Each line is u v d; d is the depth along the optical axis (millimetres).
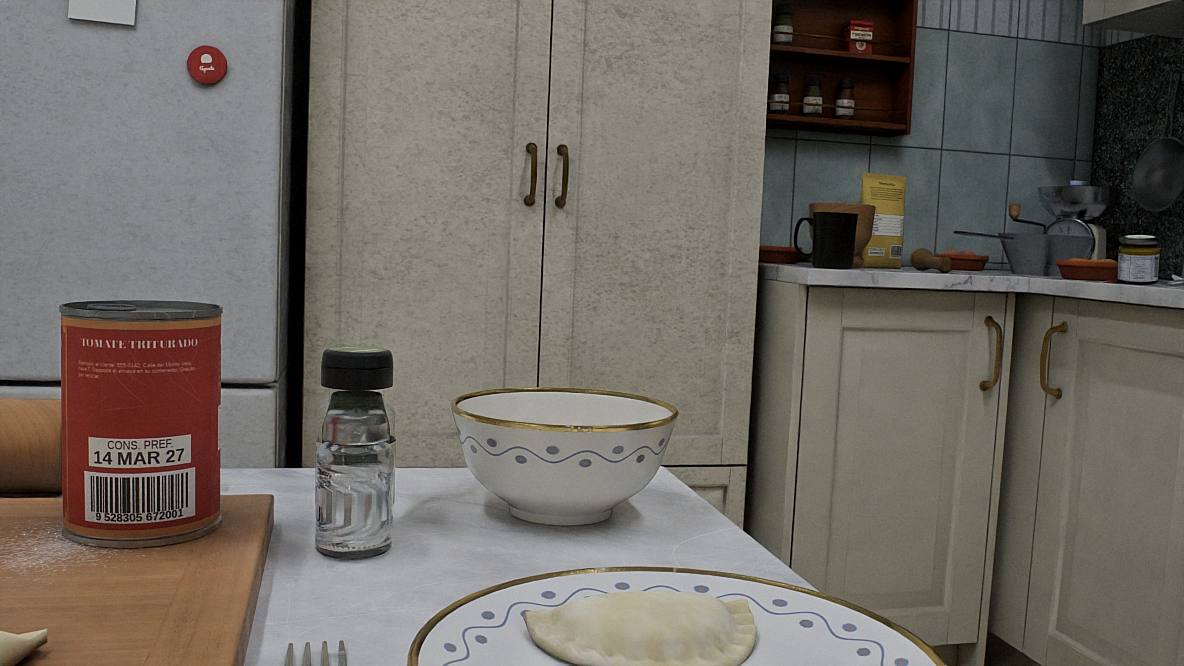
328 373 552
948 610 2011
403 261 1827
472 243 1851
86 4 1486
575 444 557
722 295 1973
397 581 490
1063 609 1877
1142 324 1695
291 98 1791
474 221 1848
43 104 1494
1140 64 2478
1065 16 2589
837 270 1842
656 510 640
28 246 1509
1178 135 2355
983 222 2592
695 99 1917
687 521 617
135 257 1544
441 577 498
